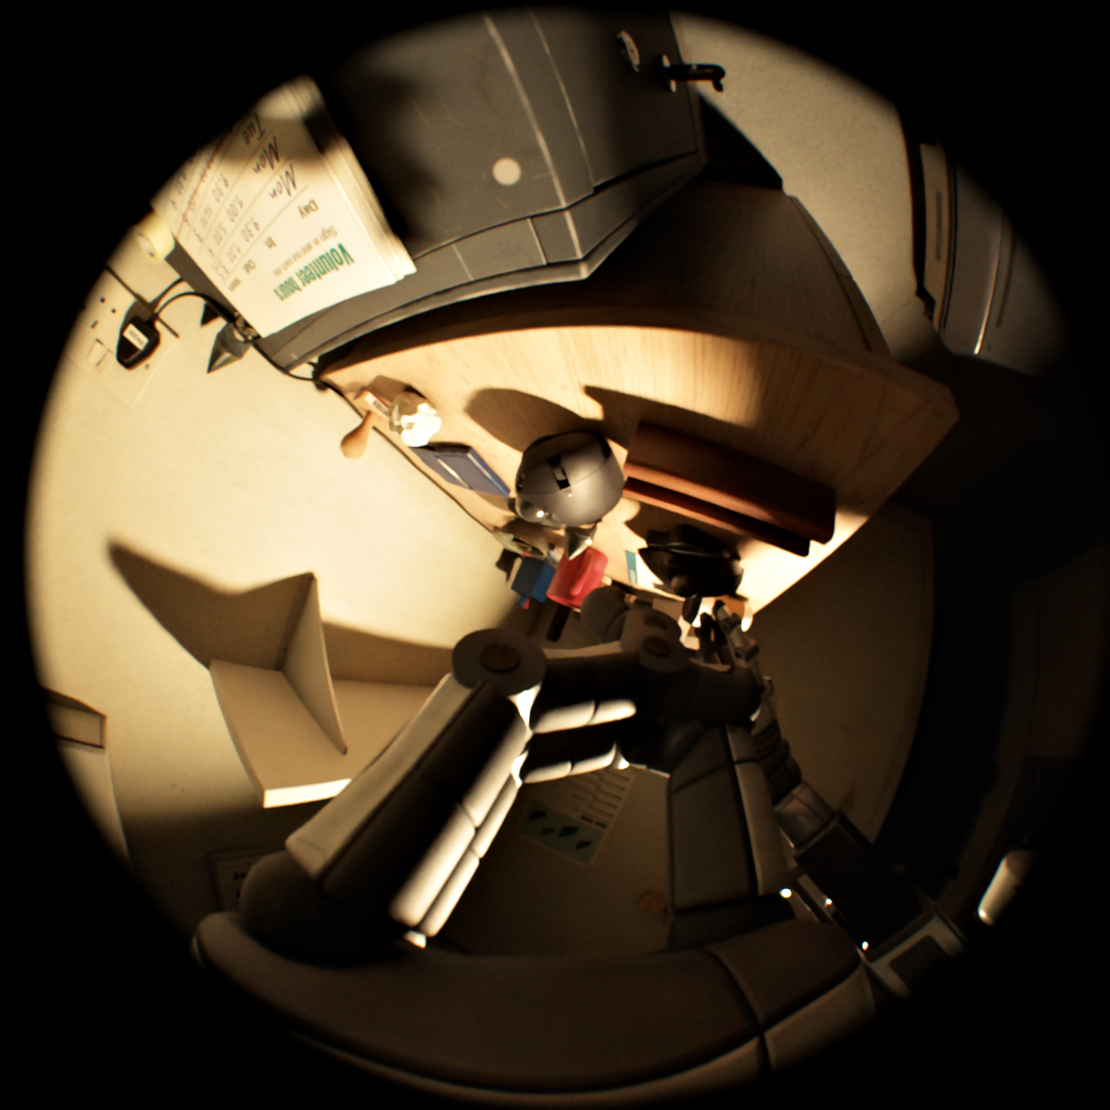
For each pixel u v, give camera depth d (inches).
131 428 3.48
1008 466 14.36
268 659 12.14
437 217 2.96
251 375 8.12
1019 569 21.12
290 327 6.07
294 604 13.45
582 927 25.90
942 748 24.11
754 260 6.37
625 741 2.76
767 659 34.34
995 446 14.65
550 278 3.92
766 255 6.42
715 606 12.68
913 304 12.05
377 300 4.95
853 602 32.85
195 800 6.00
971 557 29.59
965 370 12.42
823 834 7.96
